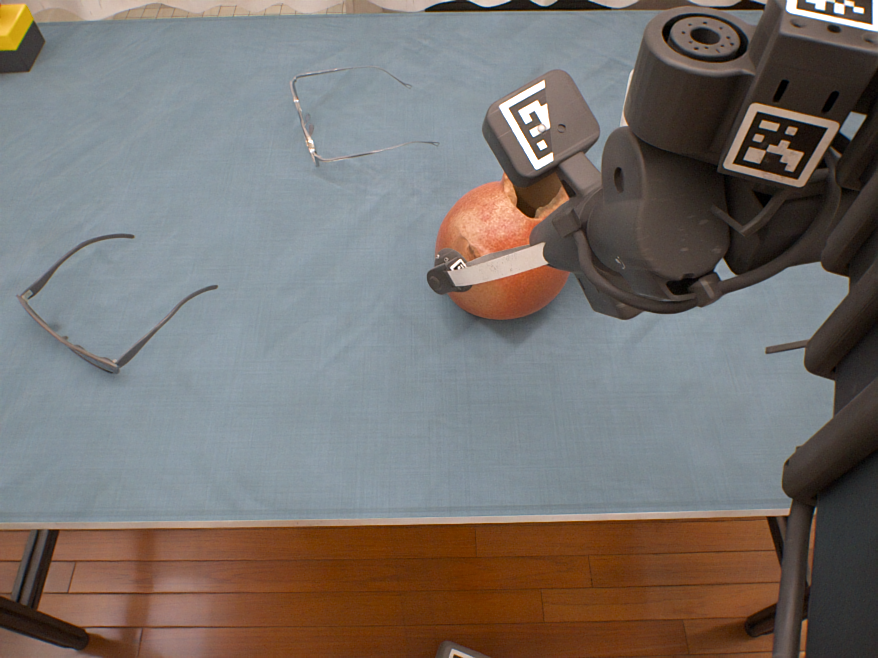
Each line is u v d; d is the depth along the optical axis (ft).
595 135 1.174
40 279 1.997
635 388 1.891
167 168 2.398
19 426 1.834
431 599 3.867
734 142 0.788
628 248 0.947
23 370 1.934
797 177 0.794
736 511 1.705
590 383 1.901
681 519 4.116
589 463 1.768
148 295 2.083
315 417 1.847
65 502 1.714
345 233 2.219
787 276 2.111
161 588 3.903
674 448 1.790
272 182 2.354
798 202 0.860
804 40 0.667
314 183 2.350
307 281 2.109
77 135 2.504
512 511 1.698
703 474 1.748
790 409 1.851
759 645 3.712
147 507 1.707
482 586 3.906
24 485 1.740
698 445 1.794
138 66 2.738
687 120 0.808
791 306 2.046
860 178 0.762
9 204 2.307
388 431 1.822
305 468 1.764
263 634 3.764
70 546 4.039
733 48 0.773
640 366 1.931
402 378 1.914
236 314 2.040
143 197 2.319
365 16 2.923
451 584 3.913
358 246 2.188
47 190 2.343
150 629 3.778
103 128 2.524
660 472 1.752
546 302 1.921
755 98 0.735
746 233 0.852
